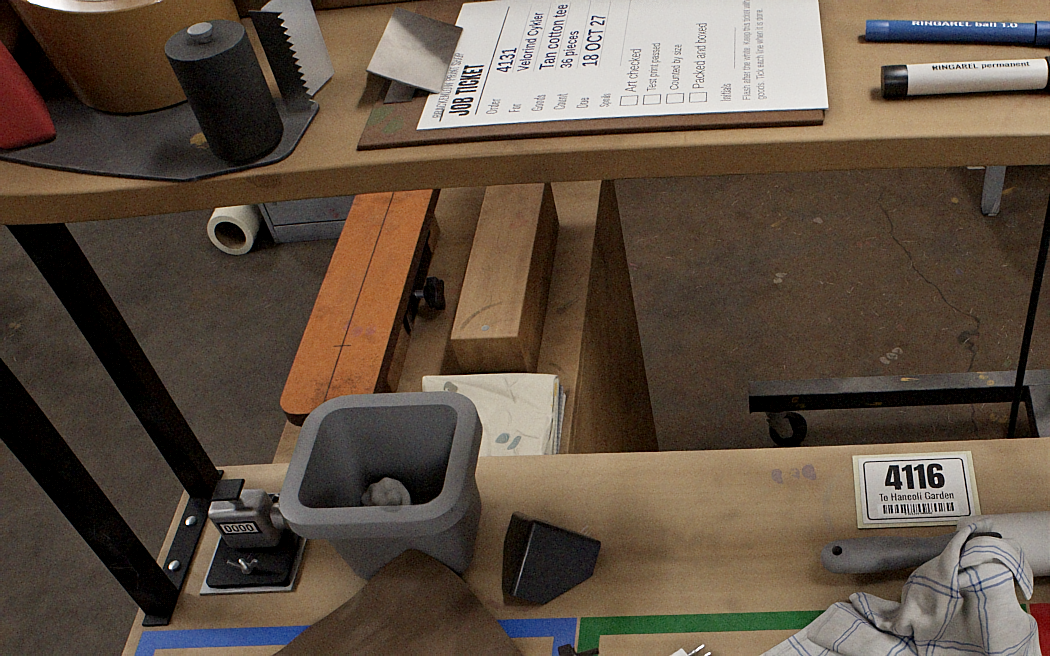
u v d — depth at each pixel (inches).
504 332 42.24
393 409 33.12
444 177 20.07
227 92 18.58
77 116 21.28
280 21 19.26
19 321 89.59
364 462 34.75
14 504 77.07
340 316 43.64
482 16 22.60
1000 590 27.64
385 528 30.58
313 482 32.02
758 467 36.41
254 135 19.43
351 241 46.56
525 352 43.33
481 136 19.85
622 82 20.63
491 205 47.13
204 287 90.53
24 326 89.15
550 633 32.78
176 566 34.60
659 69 20.86
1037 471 35.81
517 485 36.32
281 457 43.00
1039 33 20.99
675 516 35.30
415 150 19.88
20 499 77.33
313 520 30.49
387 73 20.43
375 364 41.87
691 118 19.85
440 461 34.83
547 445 41.04
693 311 85.86
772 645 32.23
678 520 35.20
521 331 42.76
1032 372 72.49
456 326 42.55
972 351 81.98
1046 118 19.72
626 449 58.68
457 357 42.95
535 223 46.23
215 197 20.18
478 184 20.22
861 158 19.88
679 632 32.62
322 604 33.74
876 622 30.95
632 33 21.77
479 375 42.87
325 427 32.96
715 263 89.20
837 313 85.08
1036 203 92.34
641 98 20.26
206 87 18.39
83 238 96.22
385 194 48.51
